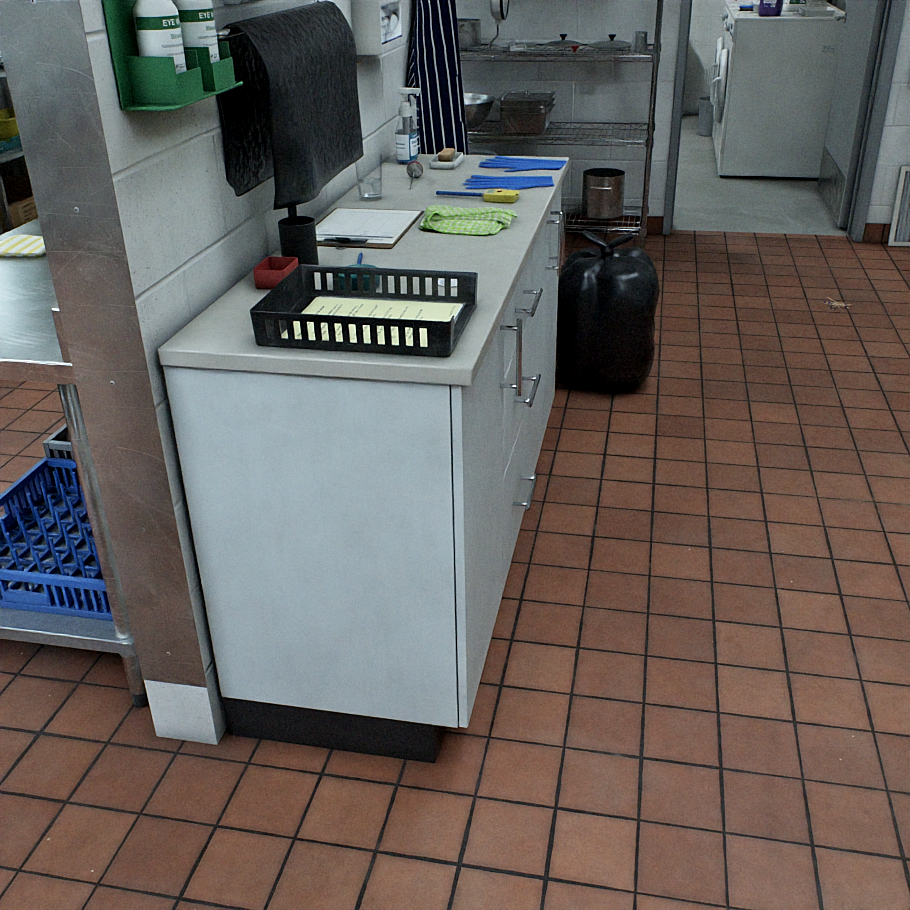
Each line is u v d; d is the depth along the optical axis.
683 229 5.417
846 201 5.281
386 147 2.981
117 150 1.506
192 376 1.674
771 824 1.857
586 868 1.779
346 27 2.236
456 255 2.081
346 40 2.217
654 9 4.825
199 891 1.752
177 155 1.695
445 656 1.861
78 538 2.396
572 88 5.077
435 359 1.587
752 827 1.852
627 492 2.943
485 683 2.216
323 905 1.722
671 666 2.255
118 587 2.012
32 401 3.597
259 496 1.768
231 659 1.979
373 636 1.873
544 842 1.831
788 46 6.008
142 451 1.733
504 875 1.769
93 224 1.539
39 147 1.494
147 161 1.597
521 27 4.986
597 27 4.915
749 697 2.160
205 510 1.809
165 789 1.961
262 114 2.007
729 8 6.618
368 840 1.843
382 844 1.834
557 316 3.461
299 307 1.804
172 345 1.662
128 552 1.854
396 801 1.923
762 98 6.176
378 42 2.575
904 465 3.054
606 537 2.731
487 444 1.905
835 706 2.130
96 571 2.264
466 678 1.880
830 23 5.904
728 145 6.350
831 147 5.774
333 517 1.757
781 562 2.609
